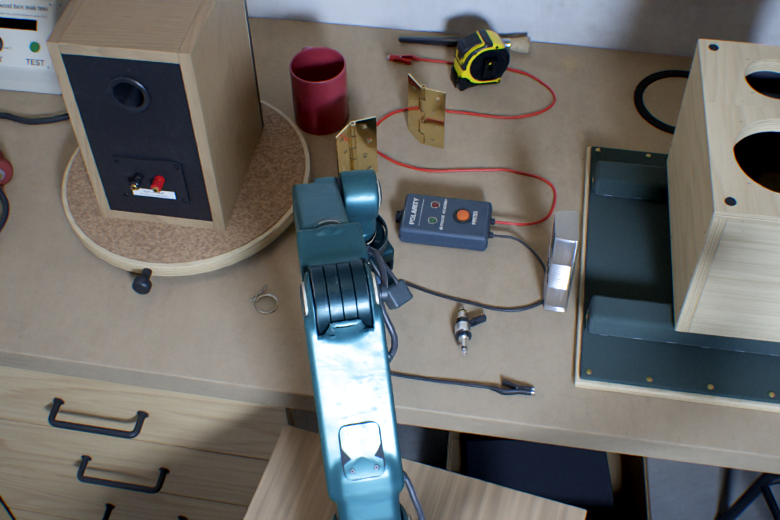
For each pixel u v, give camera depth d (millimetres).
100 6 1130
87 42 1087
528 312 1235
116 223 1293
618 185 1314
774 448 1103
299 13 1625
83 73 1116
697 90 1149
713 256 1044
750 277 1059
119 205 1279
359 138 1341
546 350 1197
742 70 1135
